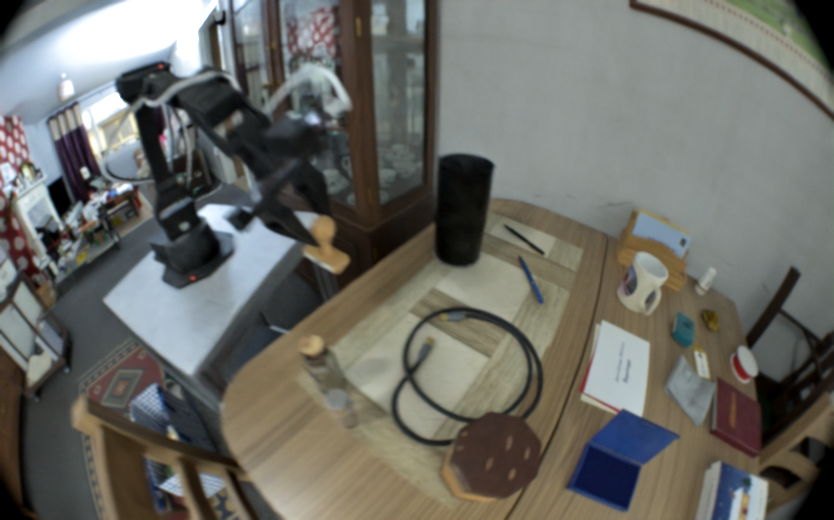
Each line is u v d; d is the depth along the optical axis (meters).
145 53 2.208
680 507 0.137
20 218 0.855
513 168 0.778
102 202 1.766
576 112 0.565
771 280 0.296
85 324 1.119
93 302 1.306
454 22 0.613
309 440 0.285
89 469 0.424
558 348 0.385
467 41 0.631
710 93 0.286
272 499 0.216
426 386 0.351
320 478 0.247
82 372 0.825
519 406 0.318
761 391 0.317
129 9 0.852
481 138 0.792
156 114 3.639
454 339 0.411
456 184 0.432
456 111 0.792
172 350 0.340
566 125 0.602
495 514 0.210
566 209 0.728
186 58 2.255
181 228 0.465
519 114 0.673
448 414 0.311
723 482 0.111
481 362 0.377
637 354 0.346
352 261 0.969
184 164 2.356
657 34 0.305
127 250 1.895
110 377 0.877
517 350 0.389
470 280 0.513
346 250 0.957
